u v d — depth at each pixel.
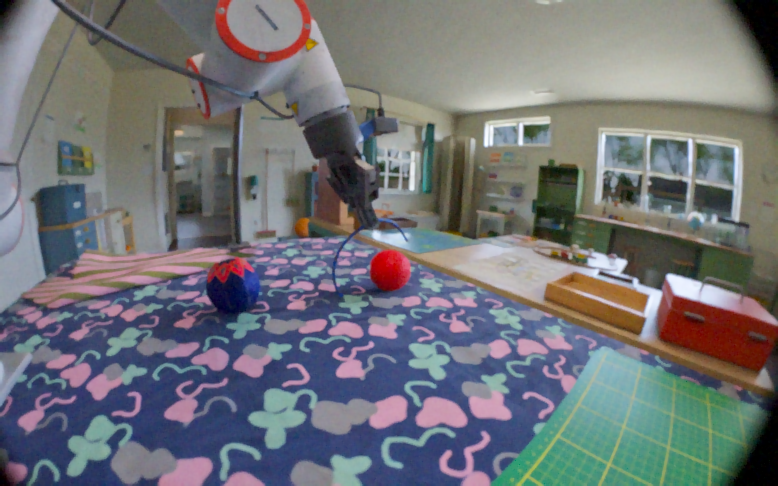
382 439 0.165
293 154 3.705
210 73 0.195
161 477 0.098
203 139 6.606
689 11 0.564
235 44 0.146
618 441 0.120
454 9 1.715
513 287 0.543
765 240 0.962
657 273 2.219
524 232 4.402
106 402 0.136
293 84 0.295
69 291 0.261
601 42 1.523
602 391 0.179
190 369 0.211
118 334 0.232
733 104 1.034
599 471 0.102
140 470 0.096
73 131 1.458
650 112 2.240
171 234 4.000
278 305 0.372
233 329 0.296
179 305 0.333
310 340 0.292
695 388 0.130
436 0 1.625
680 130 1.906
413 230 1.195
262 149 3.506
